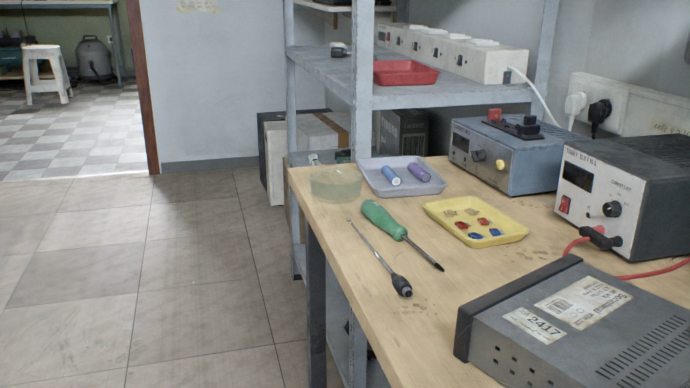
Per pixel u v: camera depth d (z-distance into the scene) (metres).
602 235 0.737
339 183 1.005
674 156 0.767
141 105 3.218
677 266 0.711
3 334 1.876
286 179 2.606
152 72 3.183
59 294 2.113
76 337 1.865
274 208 2.909
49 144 3.949
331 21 3.053
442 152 1.879
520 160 0.913
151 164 3.353
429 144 1.980
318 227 0.835
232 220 2.764
